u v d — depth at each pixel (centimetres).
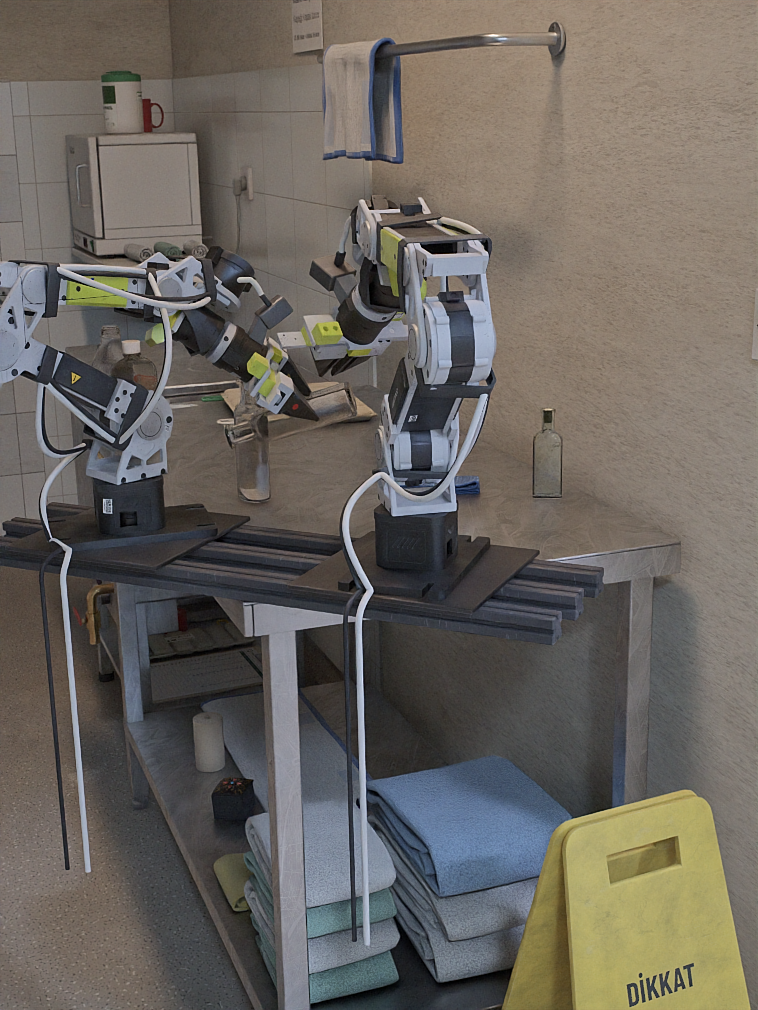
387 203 171.4
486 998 199.0
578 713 226.1
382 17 271.1
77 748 175.8
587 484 214.3
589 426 211.6
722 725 186.5
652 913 165.5
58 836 286.4
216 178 403.2
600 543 186.6
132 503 179.2
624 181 194.0
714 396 179.4
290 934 182.7
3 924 255.9
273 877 182.7
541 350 223.7
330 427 257.1
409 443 160.4
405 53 231.7
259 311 187.3
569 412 217.1
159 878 269.9
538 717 240.7
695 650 190.7
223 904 223.9
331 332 172.6
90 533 180.0
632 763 194.9
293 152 331.9
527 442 232.3
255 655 336.6
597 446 209.9
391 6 266.2
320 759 269.4
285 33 329.4
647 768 206.9
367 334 174.6
